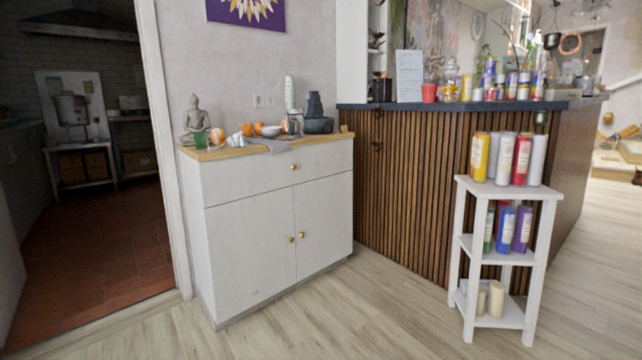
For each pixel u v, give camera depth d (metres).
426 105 1.679
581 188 2.551
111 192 3.966
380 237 2.206
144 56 1.565
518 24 3.991
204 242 1.394
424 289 1.813
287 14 1.931
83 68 3.995
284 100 2.018
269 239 1.580
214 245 1.372
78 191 4.053
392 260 2.123
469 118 1.537
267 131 1.697
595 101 2.078
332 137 1.761
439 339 1.439
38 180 3.166
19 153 2.705
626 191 3.468
